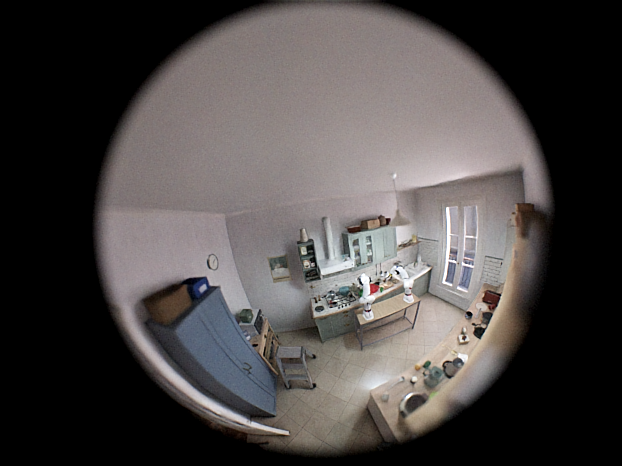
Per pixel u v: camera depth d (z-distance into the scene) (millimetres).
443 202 2108
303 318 2452
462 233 1704
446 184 1898
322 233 2452
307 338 2133
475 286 1295
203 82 89
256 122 301
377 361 1307
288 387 936
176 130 156
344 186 1683
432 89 160
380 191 2619
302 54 111
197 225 1210
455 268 1884
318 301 2331
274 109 269
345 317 2037
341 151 650
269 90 193
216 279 1398
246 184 867
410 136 467
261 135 379
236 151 422
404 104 261
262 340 1368
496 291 739
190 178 445
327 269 2015
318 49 103
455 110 202
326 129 429
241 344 888
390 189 2447
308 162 745
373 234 2323
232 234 2077
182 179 410
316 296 2481
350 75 177
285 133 409
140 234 363
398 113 314
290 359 1567
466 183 1437
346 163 848
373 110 316
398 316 2235
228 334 786
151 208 460
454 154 577
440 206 2185
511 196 608
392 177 1214
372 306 1928
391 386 502
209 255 1355
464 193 1531
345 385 982
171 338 257
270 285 2276
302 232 2180
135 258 284
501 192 777
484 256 1176
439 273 2311
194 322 477
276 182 1017
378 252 2380
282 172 826
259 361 1000
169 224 722
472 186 1324
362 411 507
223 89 135
